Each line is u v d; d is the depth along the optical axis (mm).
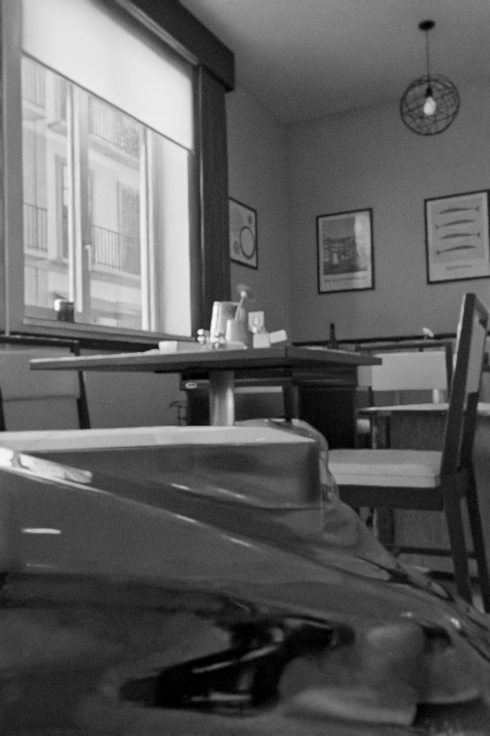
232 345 1987
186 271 3892
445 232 4680
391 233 4878
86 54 3088
